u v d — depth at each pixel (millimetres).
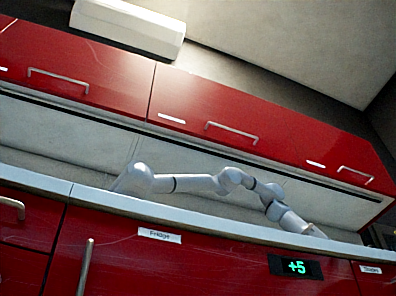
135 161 664
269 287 513
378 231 1669
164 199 1255
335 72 2820
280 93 2524
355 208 1449
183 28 2163
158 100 1140
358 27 2503
